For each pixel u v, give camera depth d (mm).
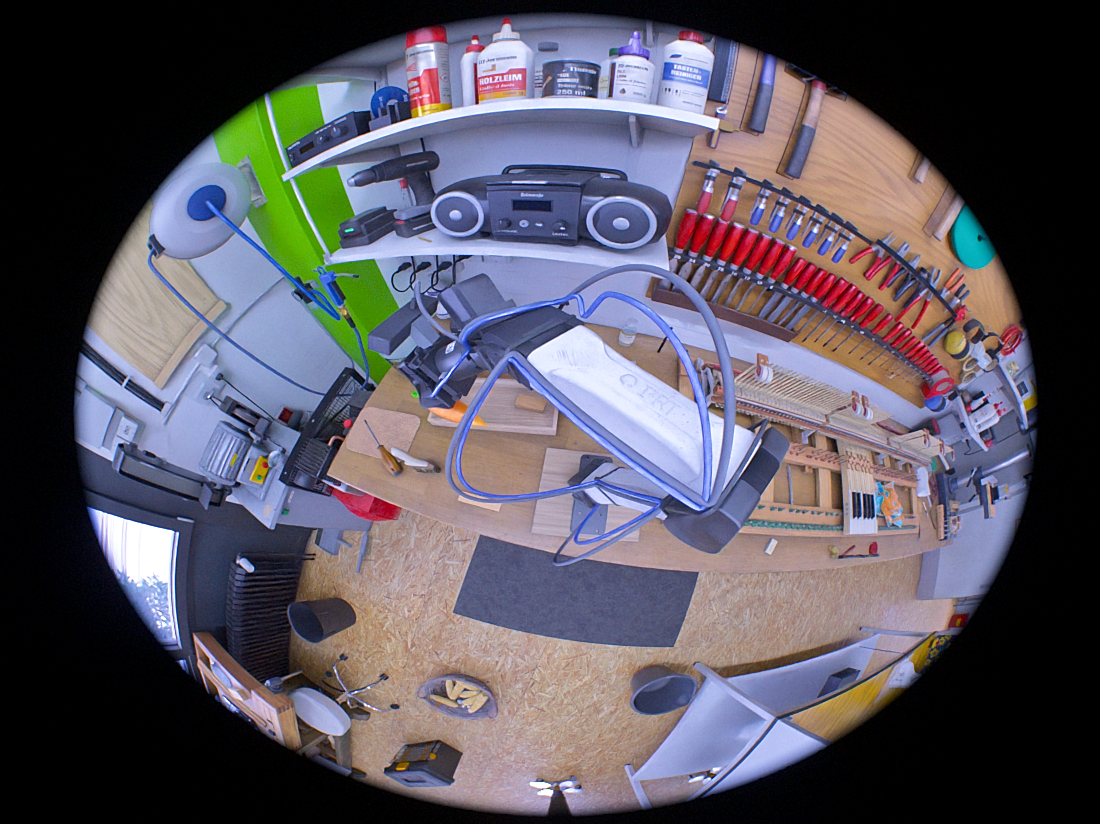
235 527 649
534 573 1203
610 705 730
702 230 413
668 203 297
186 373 408
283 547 960
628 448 154
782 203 269
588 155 339
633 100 121
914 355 384
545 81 102
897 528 428
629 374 196
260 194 229
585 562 1238
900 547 406
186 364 399
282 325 818
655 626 1030
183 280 253
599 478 379
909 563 879
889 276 270
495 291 253
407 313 283
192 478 360
